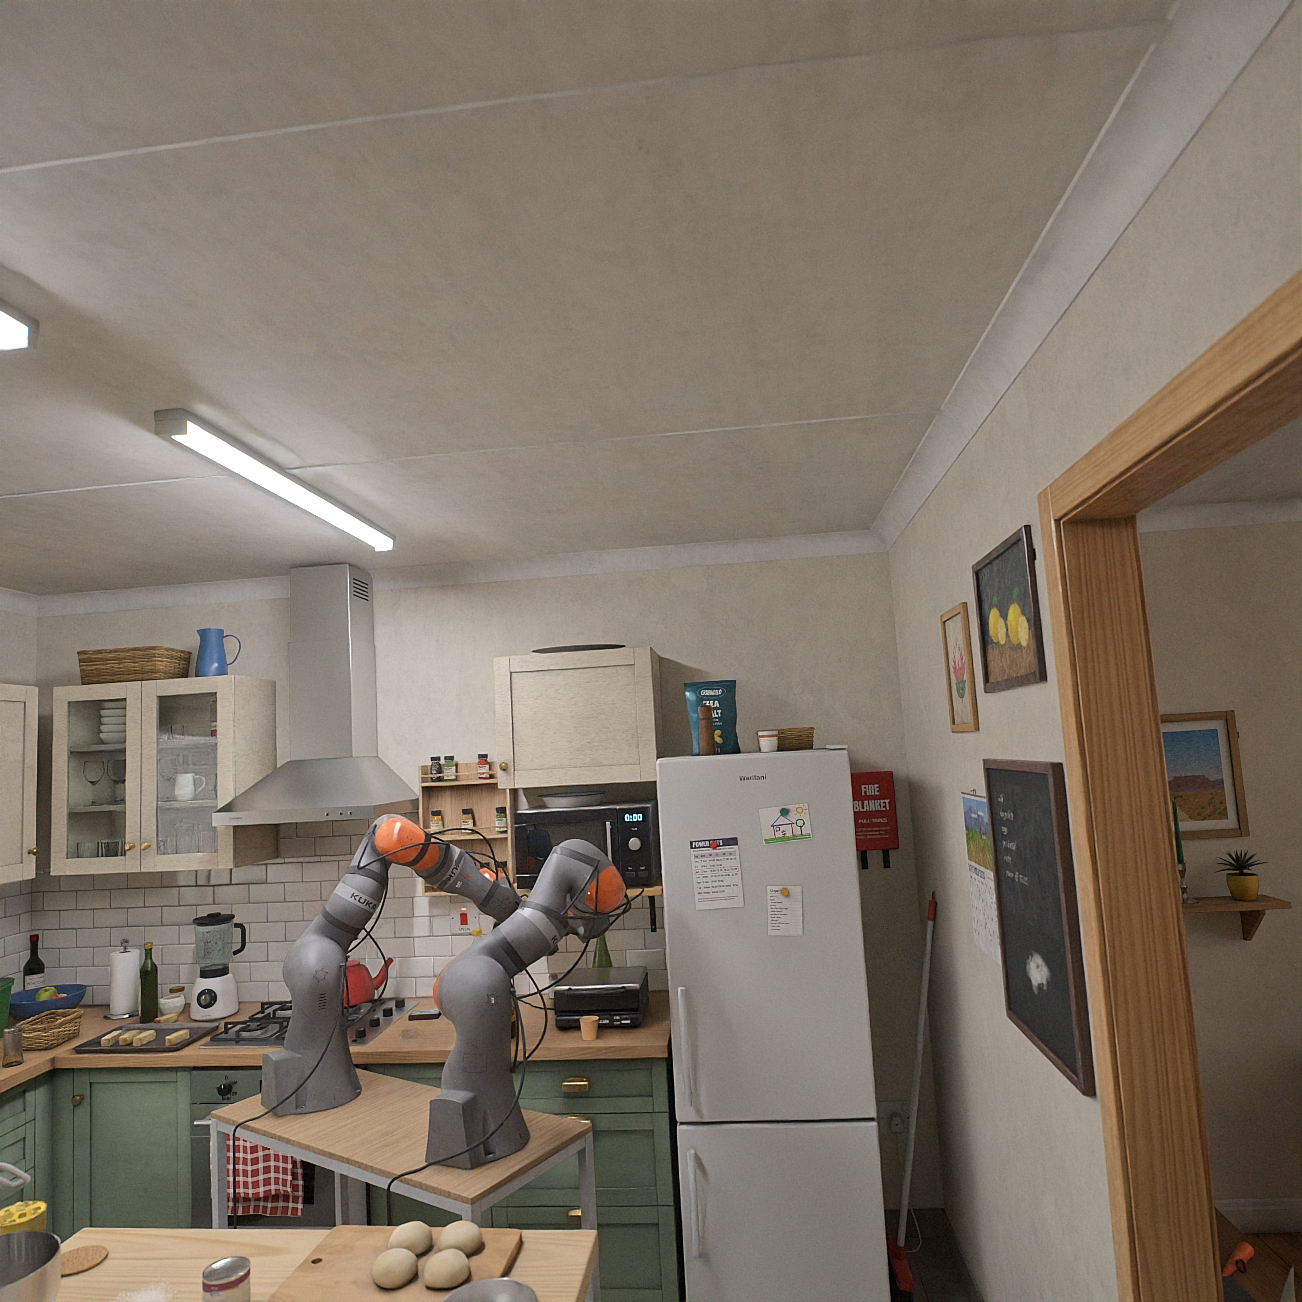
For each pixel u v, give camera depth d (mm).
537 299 1553
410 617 3641
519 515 2937
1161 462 1287
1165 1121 1509
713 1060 2686
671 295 1566
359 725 3427
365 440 2179
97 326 1551
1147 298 1249
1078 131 1186
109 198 1209
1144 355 1271
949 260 1499
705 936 2727
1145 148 1182
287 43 968
